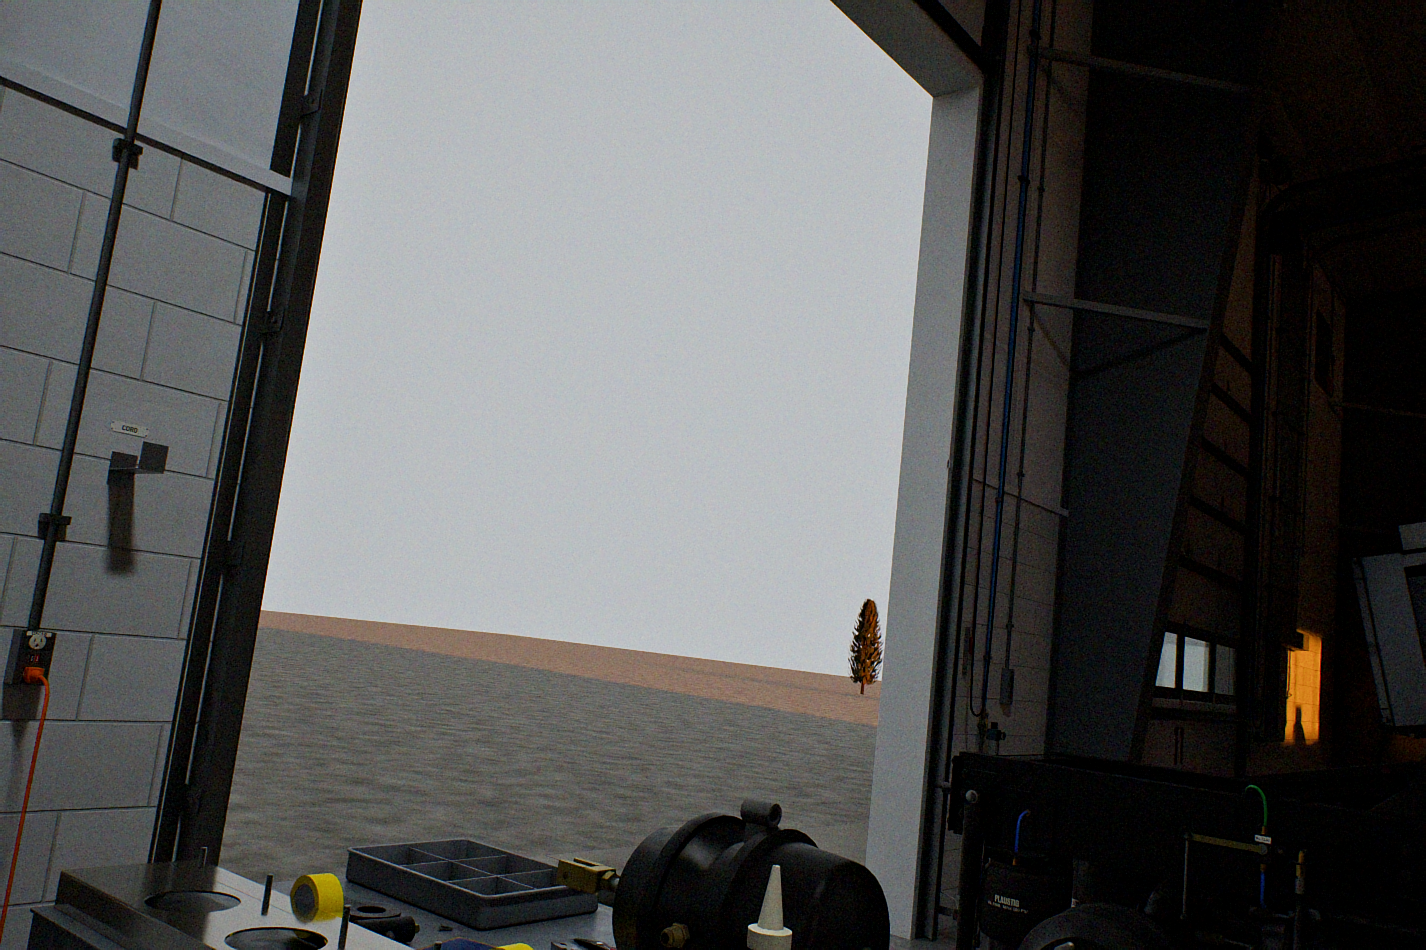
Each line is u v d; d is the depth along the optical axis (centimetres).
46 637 256.0
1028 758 401.0
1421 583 846.4
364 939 136.3
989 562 641.7
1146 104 749.1
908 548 607.6
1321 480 1365.2
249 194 294.8
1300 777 323.5
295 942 148.3
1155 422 707.2
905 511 612.8
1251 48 712.5
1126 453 715.0
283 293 294.8
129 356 270.8
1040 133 701.1
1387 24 916.0
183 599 280.8
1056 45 721.7
